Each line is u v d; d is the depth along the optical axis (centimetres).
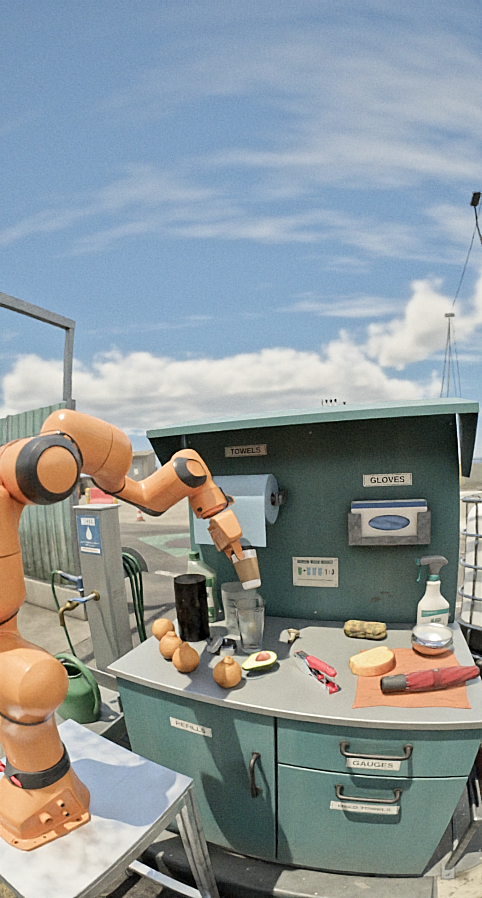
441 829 49.7
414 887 47.4
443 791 51.2
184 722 75.1
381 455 102.5
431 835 50.4
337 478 107.6
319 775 62.2
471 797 57.9
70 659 115.4
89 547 140.5
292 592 113.3
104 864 30.8
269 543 116.1
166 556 576.8
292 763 64.7
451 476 94.6
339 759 60.7
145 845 39.0
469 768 49.6
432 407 77.3
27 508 337.8
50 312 288.5
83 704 111.2
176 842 78.0
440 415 95.5
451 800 50.1
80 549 142.8
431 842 50.1
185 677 79.1
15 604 43.4
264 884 59.6
